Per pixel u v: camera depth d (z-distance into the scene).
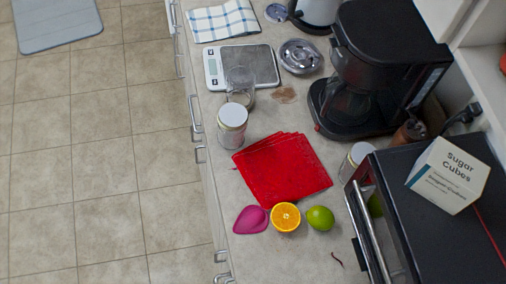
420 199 0.815
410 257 0.761
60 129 2.085
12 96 2.150
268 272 0.953
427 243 0.772
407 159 0.856
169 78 2.296
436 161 0.743
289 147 1.095
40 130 2.071
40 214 1.868
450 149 0.758
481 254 0.770
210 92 1.173
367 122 1.127
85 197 1.930
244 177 1.052
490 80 0.568
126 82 2.258
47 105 2.144
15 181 1.929
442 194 0.776
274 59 1.233
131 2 2.546
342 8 0.914
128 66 2.310
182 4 1.326
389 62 0.855
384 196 0.816
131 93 2.227
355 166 0.977
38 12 2.427
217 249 1.611
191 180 2.024
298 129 1.143
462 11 0.551
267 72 1.202
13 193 1.900
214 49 1.229
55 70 2.254
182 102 2.230
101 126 2.116
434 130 1.141
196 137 1.780
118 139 2.090
